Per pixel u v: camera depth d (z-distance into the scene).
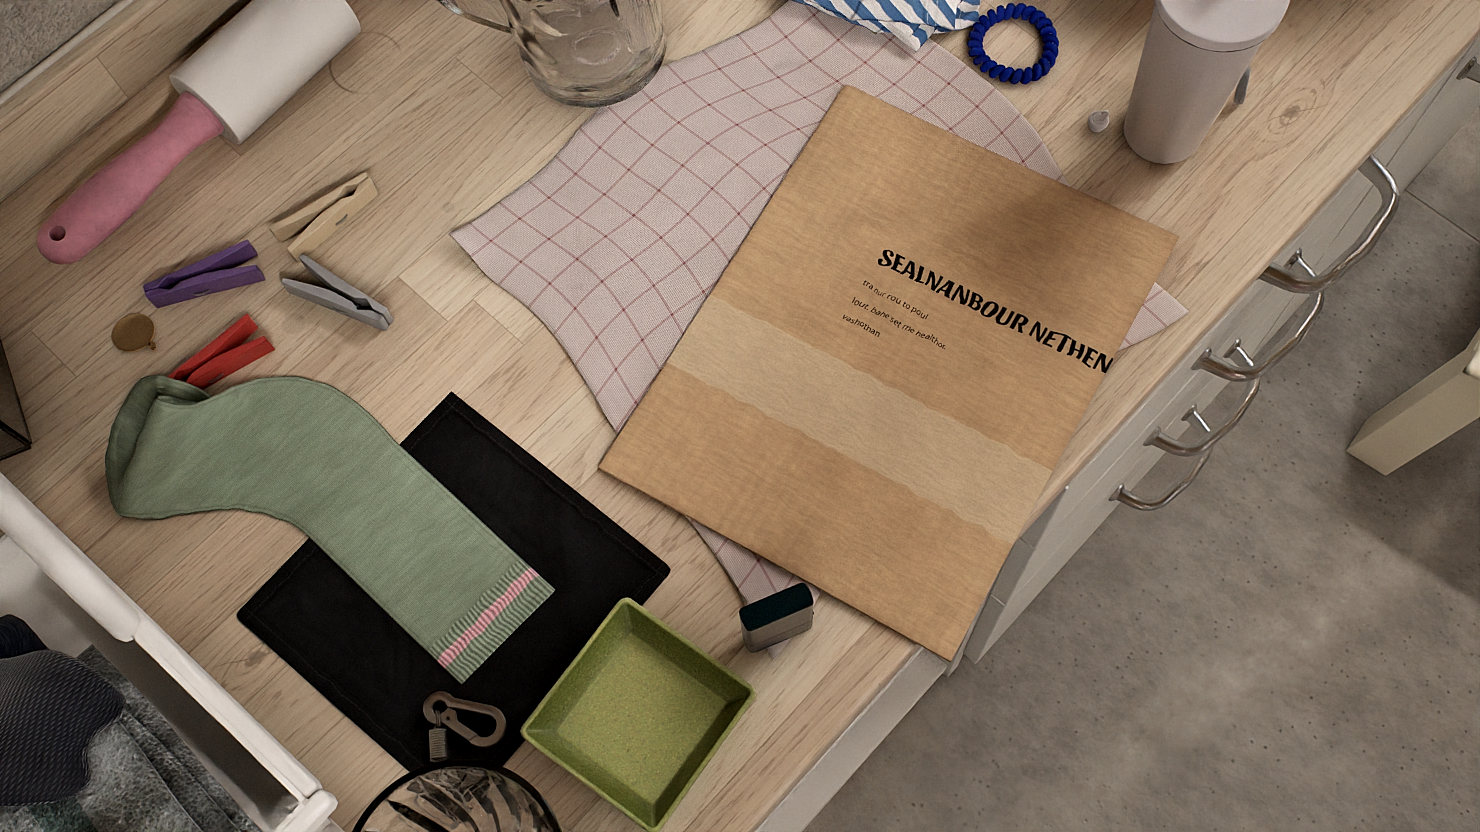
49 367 0.834
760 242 0.849
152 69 0.893
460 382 0.827
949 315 0.831
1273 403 1.722
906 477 0.797
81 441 0.818
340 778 0.751
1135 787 1.571
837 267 0.842
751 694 0.741
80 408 0.825
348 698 0.764
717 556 0.787
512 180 0.872
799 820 1.516
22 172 0.869
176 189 0.873
